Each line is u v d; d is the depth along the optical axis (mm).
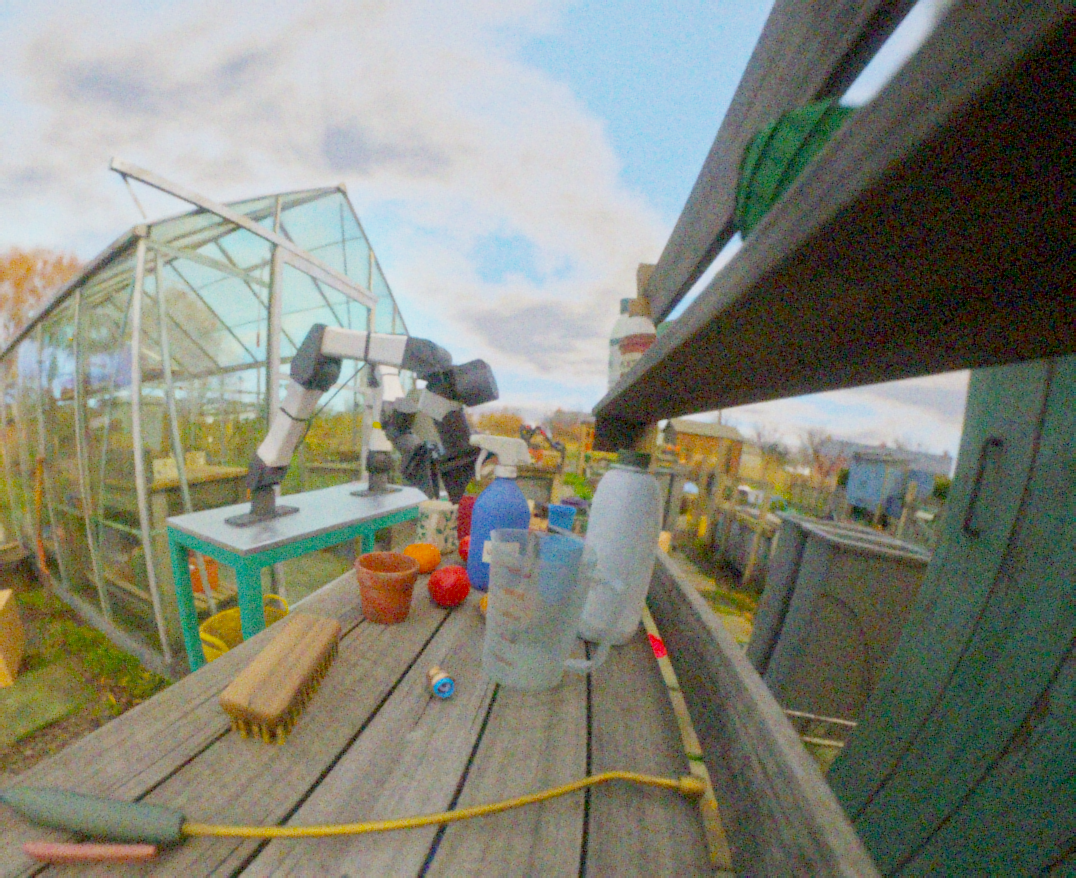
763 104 121
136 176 819
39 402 1609
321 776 260
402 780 255
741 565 2545
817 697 783
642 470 390
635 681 358
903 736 290
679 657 356
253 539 710
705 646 296
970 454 227
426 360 555
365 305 2254
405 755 281
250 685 295
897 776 274
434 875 178
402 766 269
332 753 281
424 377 576
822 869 76
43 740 971
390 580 470
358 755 280
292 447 818
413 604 562
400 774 261
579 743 281
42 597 1995
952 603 252
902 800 248
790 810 114
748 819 145
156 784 228
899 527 3297
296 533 760
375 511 981
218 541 703
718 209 250
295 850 192
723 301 102
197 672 371
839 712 728
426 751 285
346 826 198
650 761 247
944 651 252
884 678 365
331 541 850
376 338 616
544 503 3814
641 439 726
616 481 401
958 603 241
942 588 274
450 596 529
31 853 131
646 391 331
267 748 280
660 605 467
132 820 171
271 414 1710
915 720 276
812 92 77
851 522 4486
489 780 252
